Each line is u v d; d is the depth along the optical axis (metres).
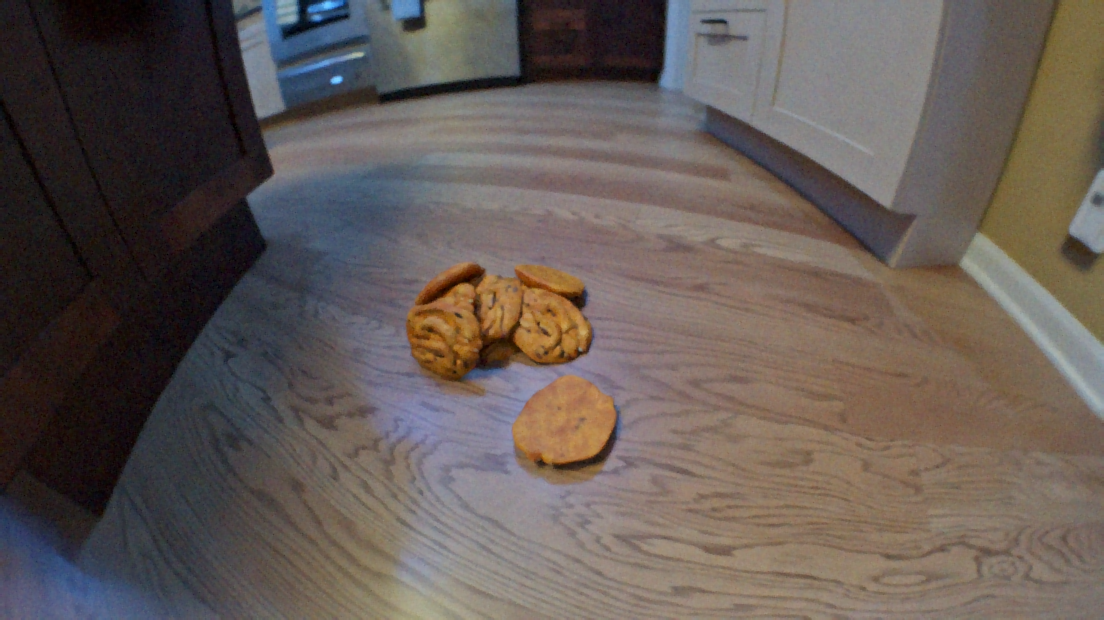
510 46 1.798
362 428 0.288
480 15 1.660
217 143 0.399
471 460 0.270
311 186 0.809
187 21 0.262
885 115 0.354
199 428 0.263
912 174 0.349
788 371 0.325
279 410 0.295
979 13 0.178
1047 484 0.132
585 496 0.246
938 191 0.367
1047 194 0.249
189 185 0.349
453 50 1.771
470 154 0.885
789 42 0.522
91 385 0.177
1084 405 0.168
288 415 0.292
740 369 0.333
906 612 0.124
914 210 0.389
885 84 0.341
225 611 0.137
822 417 0.278
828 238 0.539
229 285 0.453
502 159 0.837
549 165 0.789
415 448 0.276
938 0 0.192
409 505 0.237
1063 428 0.165
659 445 0.276
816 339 0.357
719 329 0.378
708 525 0.220
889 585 0.147
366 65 1.833
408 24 1.629
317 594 0.172
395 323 0.397
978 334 0.329
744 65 0.692
